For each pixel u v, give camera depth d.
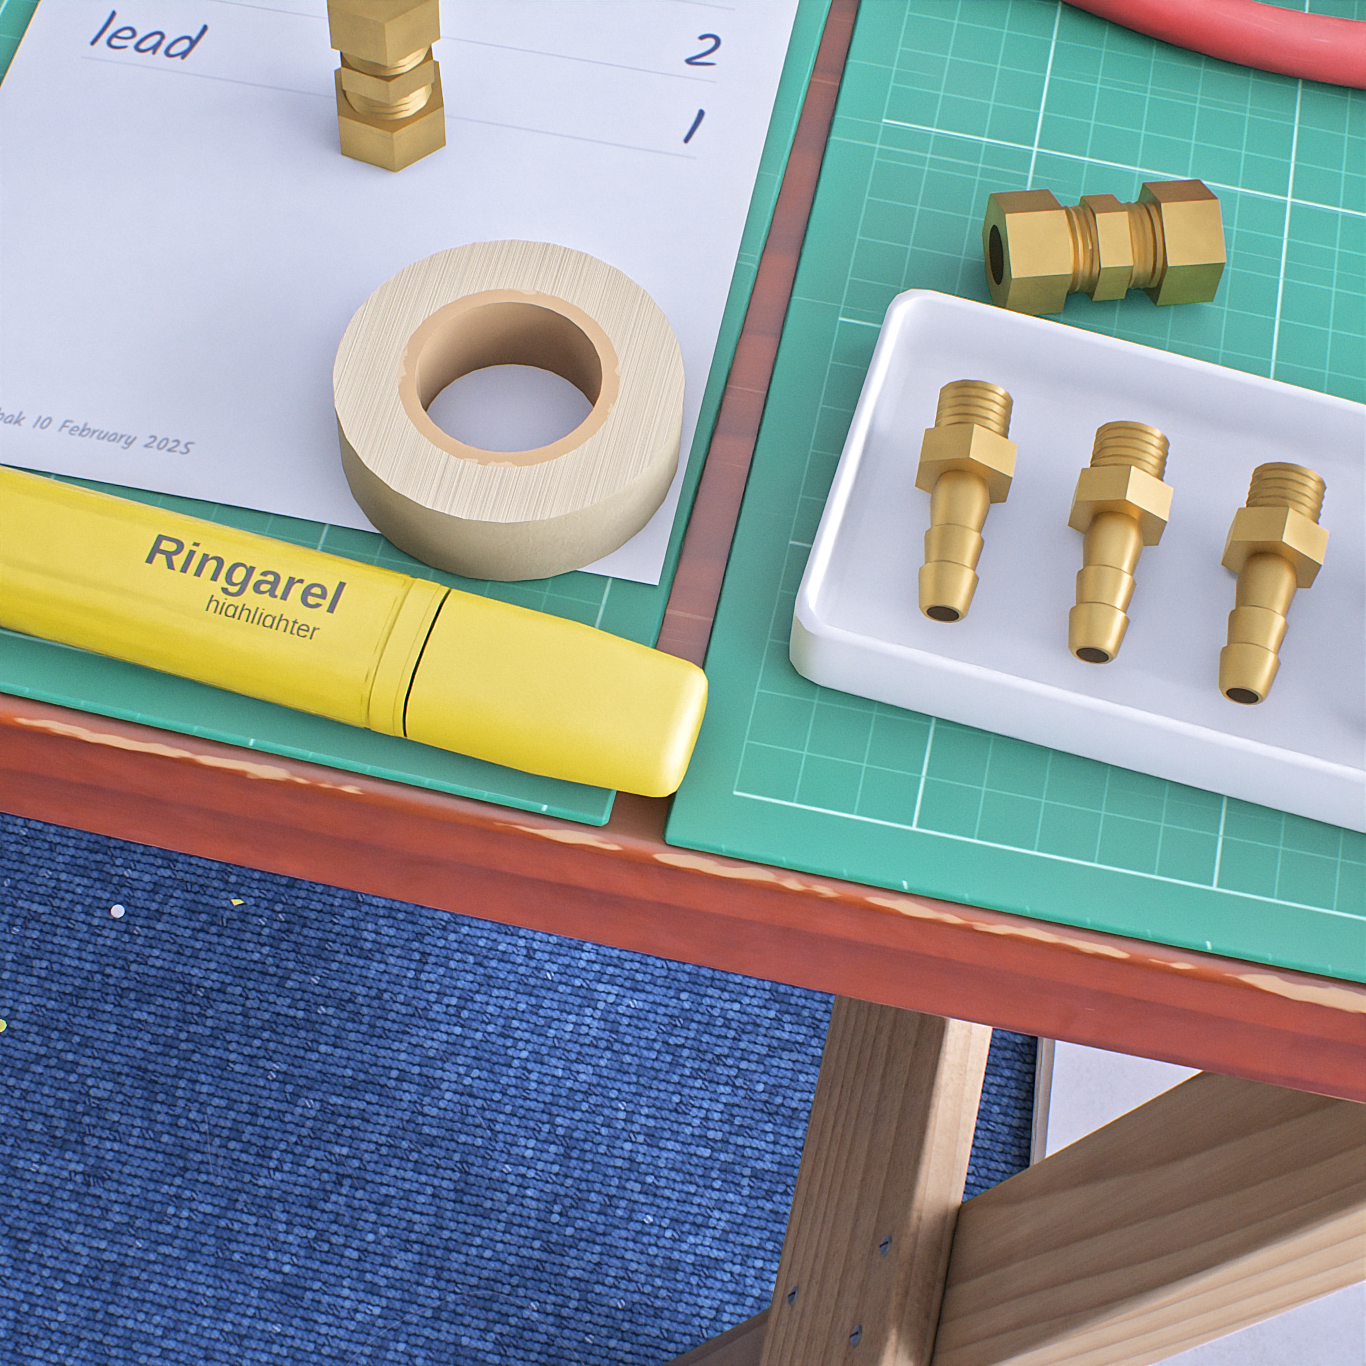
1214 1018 0.437
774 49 0.515
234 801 0.447
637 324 0.457
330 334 0.477
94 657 0.442
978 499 0.446
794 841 0.430
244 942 1.242
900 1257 0.875
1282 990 0.424
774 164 0.501
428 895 0.462
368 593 0.430
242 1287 1.159
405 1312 1.156
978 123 0.509
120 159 0.495
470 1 0.519
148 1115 1.197
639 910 0.449
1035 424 0.470
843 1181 0.952
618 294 0.460
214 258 0.484
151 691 0.439
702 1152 1.199
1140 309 0.487
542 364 0.473
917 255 0.492
